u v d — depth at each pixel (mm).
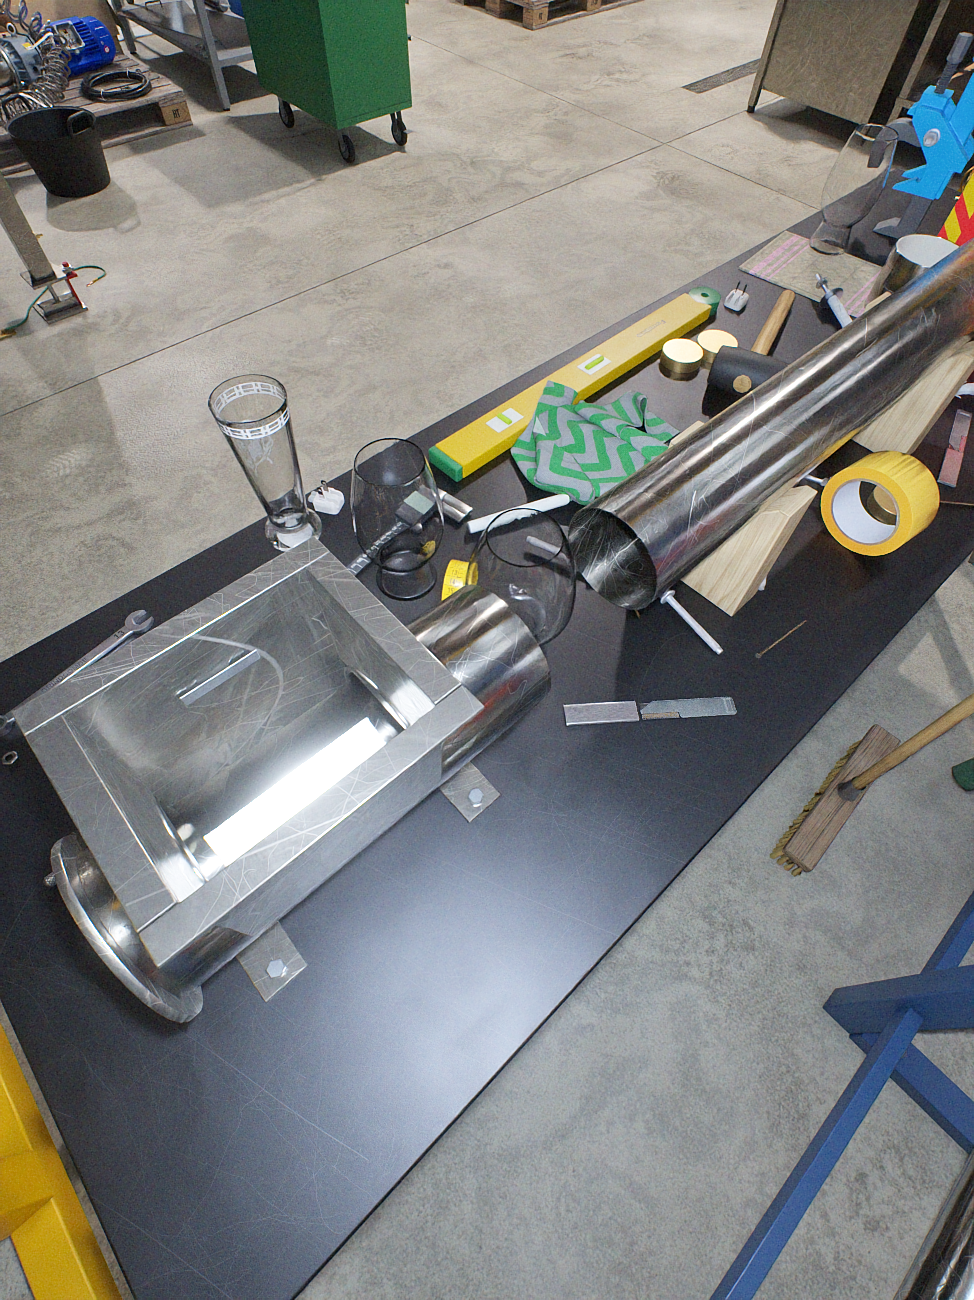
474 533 783
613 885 564
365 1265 1013
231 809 453
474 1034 501
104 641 679
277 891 350
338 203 2903
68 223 2744
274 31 2888
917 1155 1105
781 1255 1031
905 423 828
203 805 440
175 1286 421
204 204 2866
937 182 1108
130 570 1745
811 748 1512
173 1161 455
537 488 827
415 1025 504
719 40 4261
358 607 359
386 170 3095
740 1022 1206
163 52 3877
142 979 332
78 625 696
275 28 2872
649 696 667
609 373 930
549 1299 997
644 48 4137
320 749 482
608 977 1241
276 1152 459
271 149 3188
